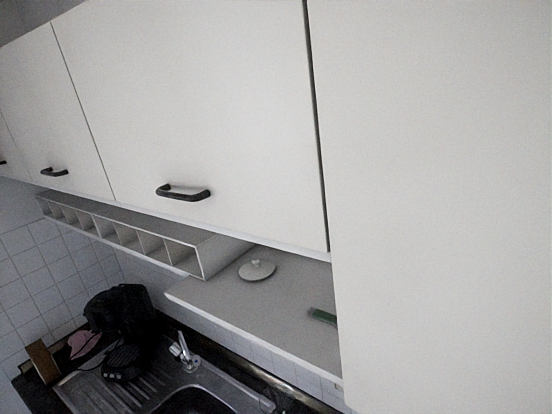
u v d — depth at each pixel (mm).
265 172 398
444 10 231
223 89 385
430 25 240
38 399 1354
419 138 276
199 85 407
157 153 524
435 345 350
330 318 629
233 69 365
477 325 312
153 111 485
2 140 1013
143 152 548
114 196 690
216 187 468
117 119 556
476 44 228
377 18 259
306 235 399
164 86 448
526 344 291
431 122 265
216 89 392
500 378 319
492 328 304
